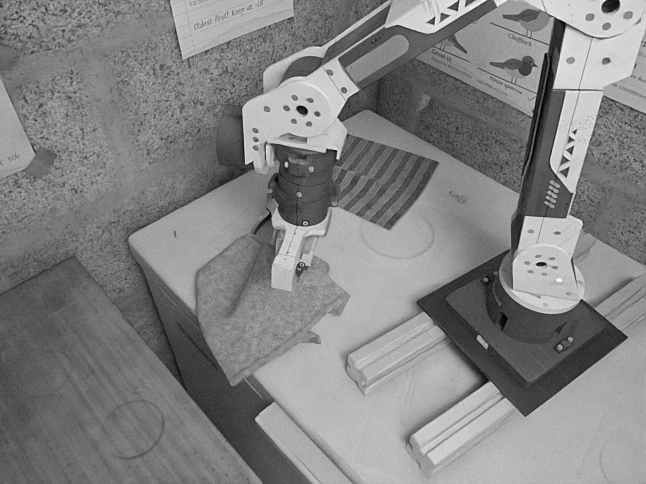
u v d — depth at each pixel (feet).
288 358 2.161
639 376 2.131
